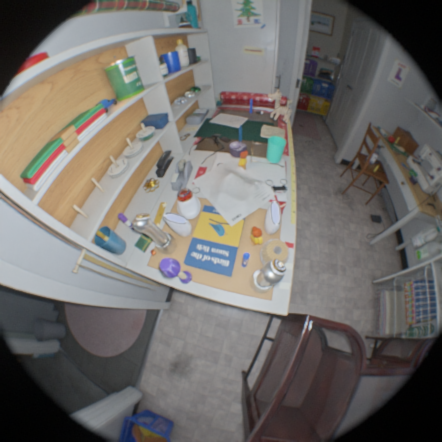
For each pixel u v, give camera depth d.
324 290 1.138
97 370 0.839
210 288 0.435
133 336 1.045
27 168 0.181
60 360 0.812
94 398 0.662
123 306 0.637
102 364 0.880
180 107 0.685
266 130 0.813
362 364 0.307
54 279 0.312
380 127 1.213
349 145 1.622
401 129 0.971
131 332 1.063
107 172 0.468
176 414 0.682
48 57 0.110
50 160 0.207
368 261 1.191
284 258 0.390
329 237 1.381
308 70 1.876
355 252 1.262
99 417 0.339
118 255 0.503
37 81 0.134
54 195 0.298
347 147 1.649
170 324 1.113
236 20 0.618
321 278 1.196
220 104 1.027
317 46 1.614
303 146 2.130
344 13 0.871
